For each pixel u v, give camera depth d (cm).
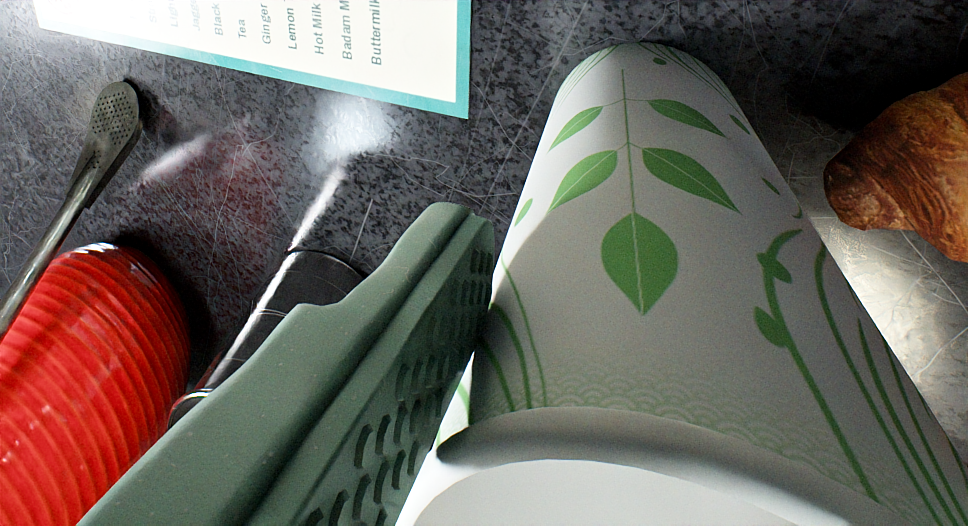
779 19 13.4
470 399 7.3
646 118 11.0
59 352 22.0
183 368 25.5
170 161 24.3
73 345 22.2
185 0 20.8
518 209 11.5
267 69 20.3
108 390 22.2
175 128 23.5
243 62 20.6
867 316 7.8
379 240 20.8
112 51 23.6
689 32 14.2
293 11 19.0
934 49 12.4
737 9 13.6
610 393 5.9
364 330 5.8
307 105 20.2
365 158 19.8
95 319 23.0
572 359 6.5
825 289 7.5
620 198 8.9
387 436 5.3
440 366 6.7
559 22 15.5
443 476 6.4
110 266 24.9
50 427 20.9
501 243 18.6
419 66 17.7
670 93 11.9
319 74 19.4
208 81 21.8
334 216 21.4
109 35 23.2
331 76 19.2
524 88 16.6
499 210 18.3
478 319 8.3
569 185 10.0
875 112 13.2
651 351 6.2
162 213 25.8
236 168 22.7
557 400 6.1
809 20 13.1
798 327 6.6
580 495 11.1
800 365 6.1
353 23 18.2
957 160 10.8
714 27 14.0
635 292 7.0
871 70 13.0
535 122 16.8
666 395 5.7
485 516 9.8
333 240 21.8
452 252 7.5
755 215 8.4
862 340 6.9
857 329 7.1
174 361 24.8
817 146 13.9
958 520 5.2
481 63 16.9
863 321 7.4
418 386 5.9
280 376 5.2
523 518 10.4
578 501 11.0
